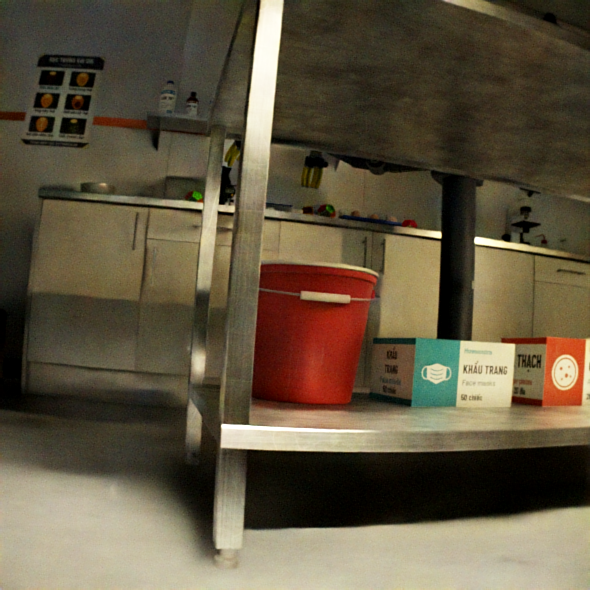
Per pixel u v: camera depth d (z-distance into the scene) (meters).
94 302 2.527
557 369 1.289
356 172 3.542
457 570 0.756
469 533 0.939
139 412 2.319
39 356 2.452
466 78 1.104
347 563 0.787
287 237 2.748
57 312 2.485
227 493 0.739
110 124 3.221
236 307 0.760
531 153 1.482
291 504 1.112
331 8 0.898
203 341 1.439
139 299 2.575
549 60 0.970
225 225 2.686
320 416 0.925
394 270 2.858
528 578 0.706
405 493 1.247
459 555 0.823
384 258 2.803
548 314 3.055
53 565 0.650
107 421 1.973
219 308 2.654
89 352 2.507
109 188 2.642
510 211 3.432
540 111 1.206
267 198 3.405
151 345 2.573
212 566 0.738
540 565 0.755
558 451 1.840
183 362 2.601
